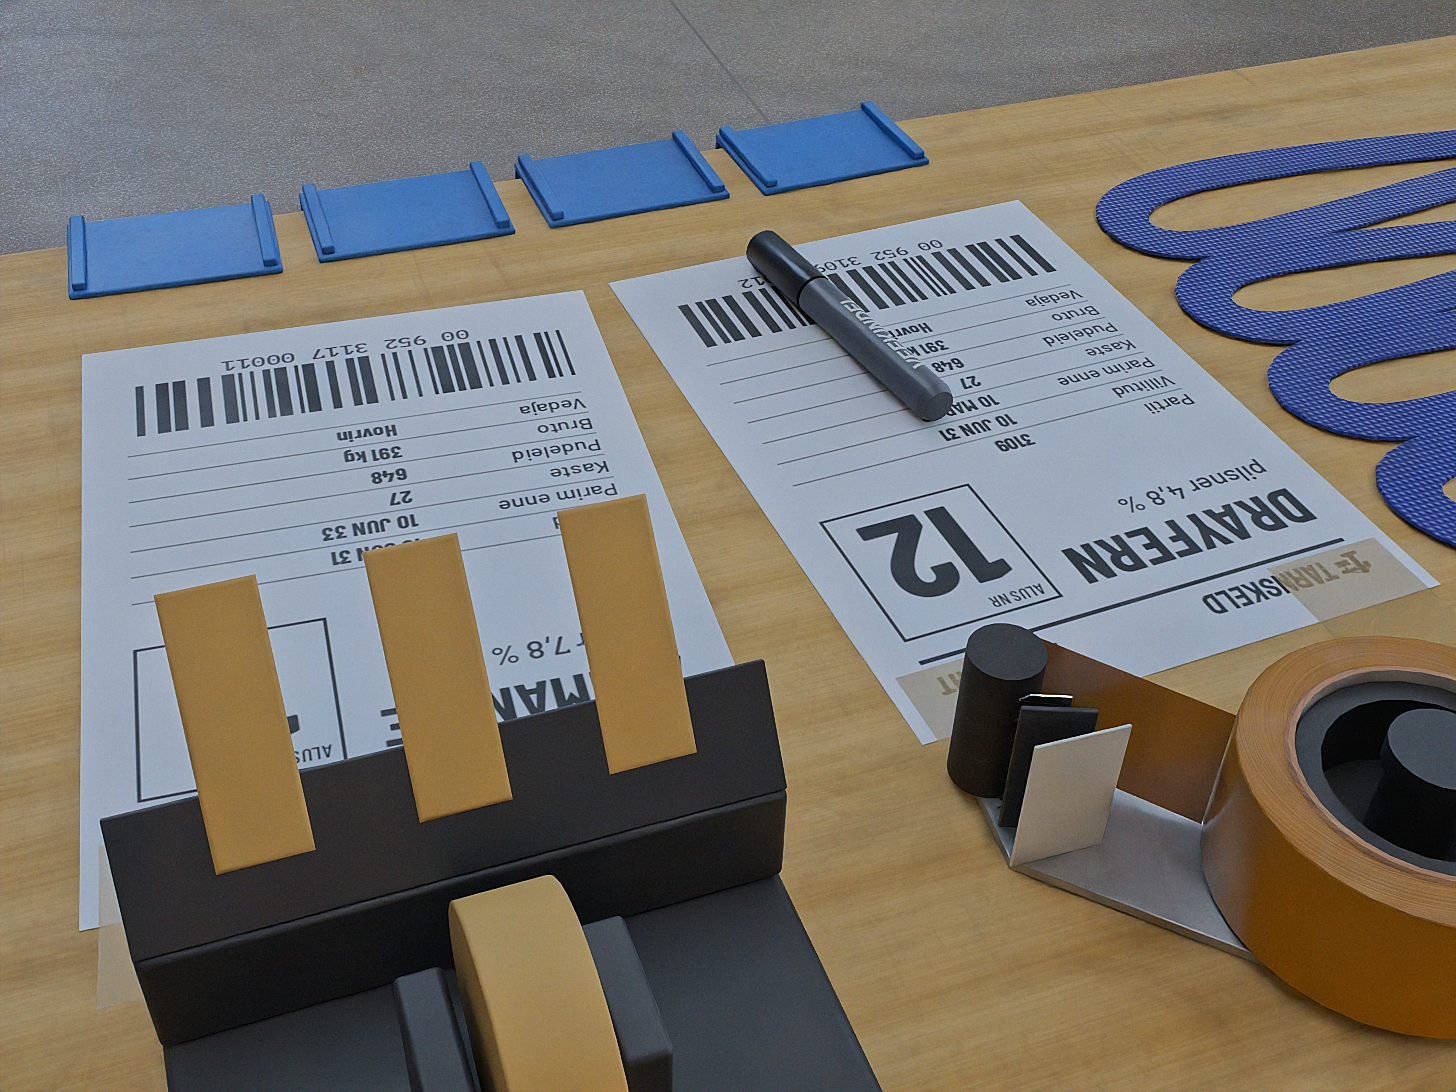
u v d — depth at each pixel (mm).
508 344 707
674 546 611
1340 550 618
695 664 565
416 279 745
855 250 772
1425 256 779
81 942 476
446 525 617
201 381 682
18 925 480
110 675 555
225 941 412
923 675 564
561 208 782
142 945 406
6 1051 450
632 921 462
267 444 651
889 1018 463
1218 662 573
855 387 689
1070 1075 452
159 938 408
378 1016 437
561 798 434
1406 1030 457
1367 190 826
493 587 592
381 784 420
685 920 462
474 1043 401
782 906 467
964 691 500
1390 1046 461
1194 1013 467
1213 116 883
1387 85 915
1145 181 822
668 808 443
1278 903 459
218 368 689
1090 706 506
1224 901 484
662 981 447
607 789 438
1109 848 505
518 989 349
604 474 642
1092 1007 468
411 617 421
